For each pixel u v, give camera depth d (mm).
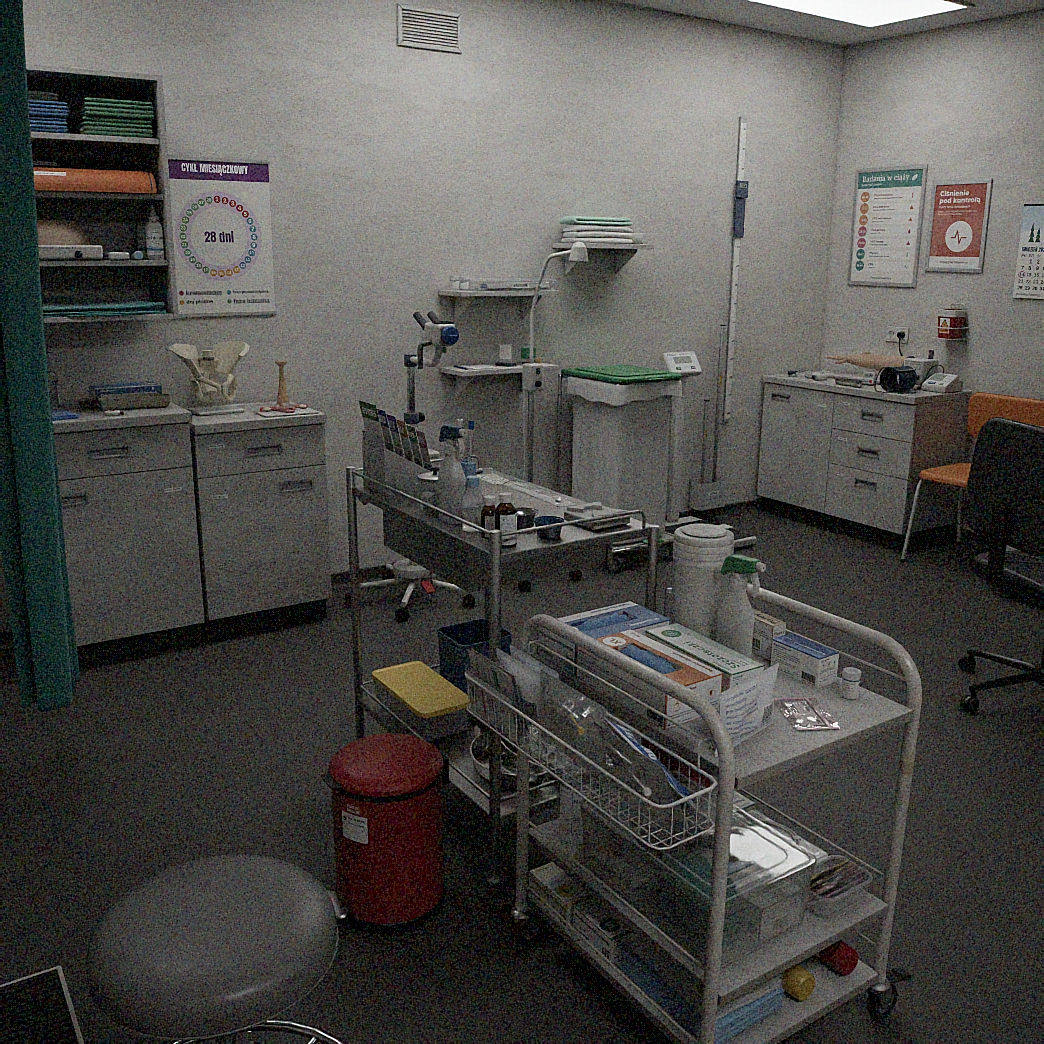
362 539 4429
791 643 1864
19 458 2450
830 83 5411
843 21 4791
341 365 4193
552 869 2089
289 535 3814
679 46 4797
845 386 5137
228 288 3858
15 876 2328
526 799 2016
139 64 3508
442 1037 1868
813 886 1805
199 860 1415
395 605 4188
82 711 3183
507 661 1863
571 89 4516
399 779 2082
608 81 4616
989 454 3185
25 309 2381
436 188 4255
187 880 1362
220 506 3638
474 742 2434
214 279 3820
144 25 3489
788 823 2597
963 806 2679
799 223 5511
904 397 4826
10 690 3326
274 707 3234
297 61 3813
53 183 3130
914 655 3709
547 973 2042
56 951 2078
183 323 3796
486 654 2742
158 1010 1146
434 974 2035
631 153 4778
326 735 3051
